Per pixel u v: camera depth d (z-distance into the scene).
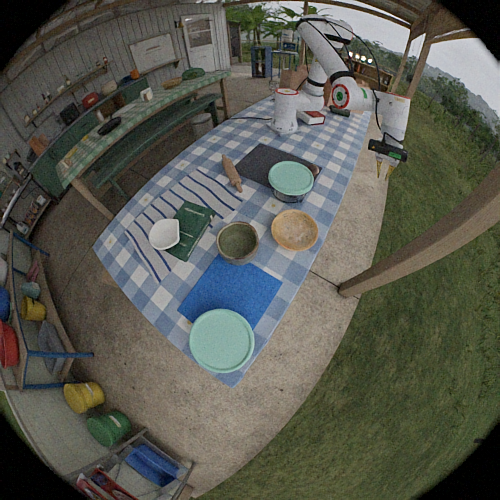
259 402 0.888
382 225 1.432
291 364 1.002
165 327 0.457
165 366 0.994
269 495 0.407
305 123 0.897
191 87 1.432
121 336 1.071
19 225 1.205
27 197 1.371
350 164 0.731
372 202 1.550
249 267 0.531
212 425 0.798
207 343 0.368
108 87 1.600
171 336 0.446
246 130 0.861
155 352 1.037
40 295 0.956
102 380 0.872
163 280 0.521
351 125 0.918
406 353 0.944
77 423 0.398
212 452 0.674
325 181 0.679
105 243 0.588
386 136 0.371
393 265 0.618
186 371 0.986
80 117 1.438
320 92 0.630
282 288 0.503
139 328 1.110
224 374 0.401
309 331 1.095
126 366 0.964
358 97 0.333
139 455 0.494
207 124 1.692
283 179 0.571
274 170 0.591
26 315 0.612
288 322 1.130
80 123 1.509
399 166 1.881
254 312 0.474
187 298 0.494
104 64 1.260
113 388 0.856
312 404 0.856
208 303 0.487
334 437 0.710
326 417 0.811
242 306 0.482
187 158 0.773
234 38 3.815
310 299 1.191
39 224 1.690
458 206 0.296
